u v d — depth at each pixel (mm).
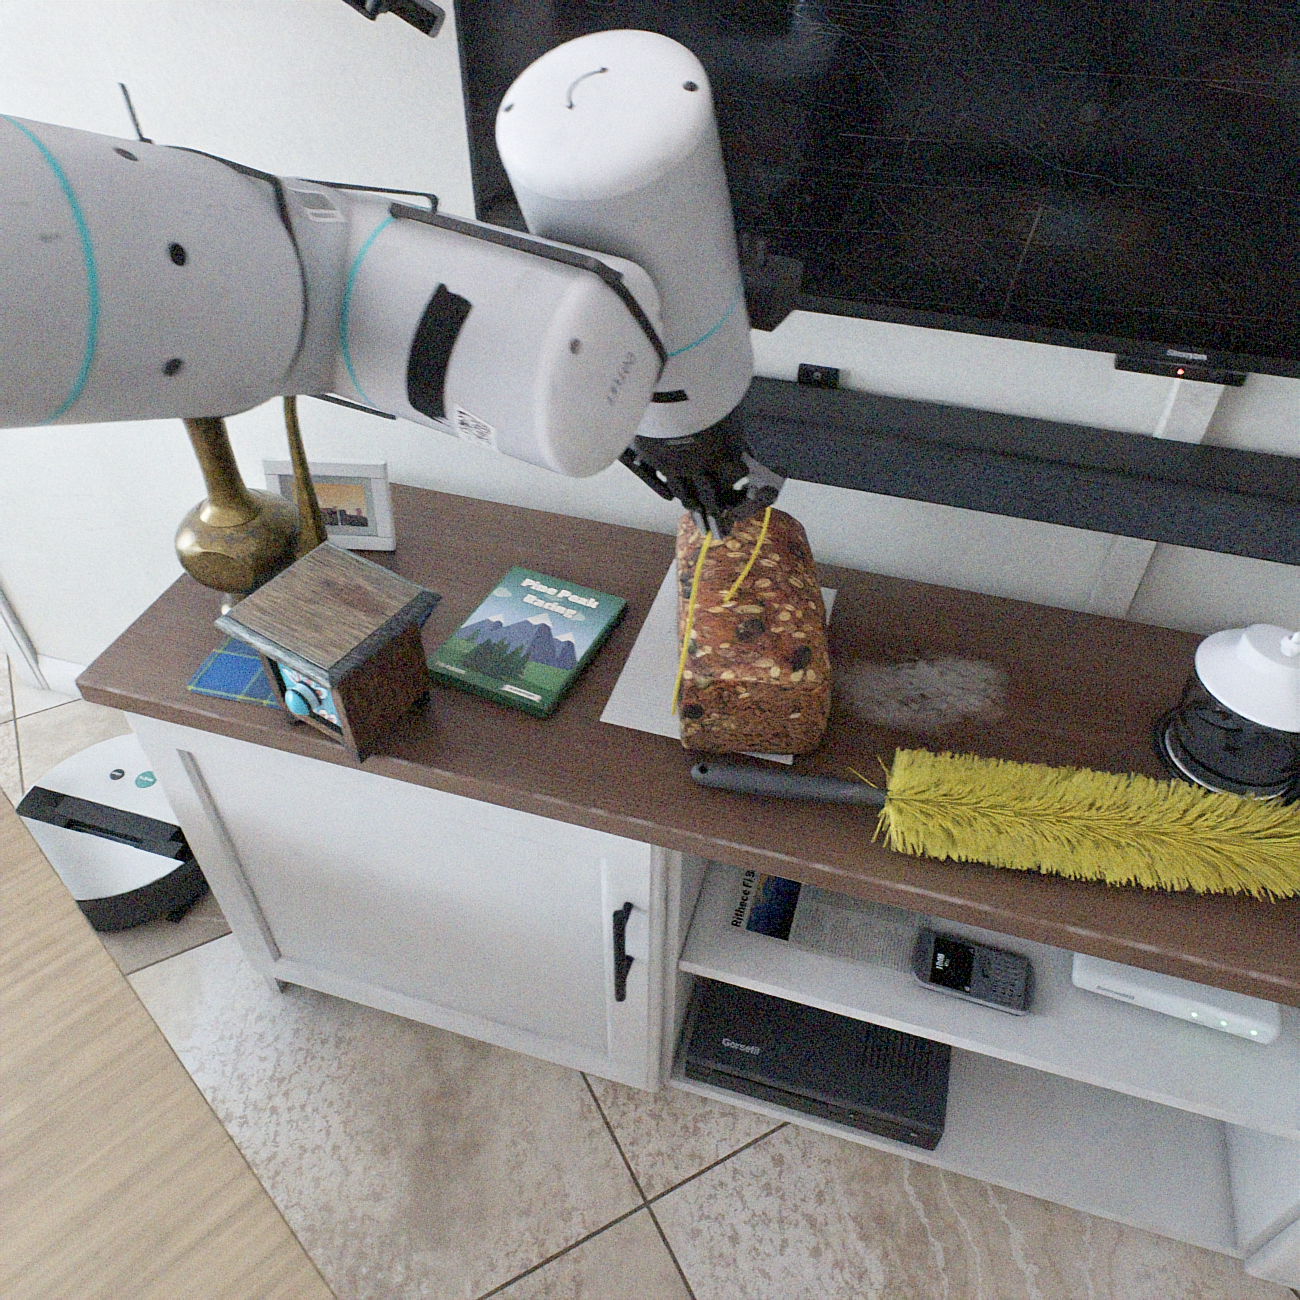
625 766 897
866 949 1080
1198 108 708
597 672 983
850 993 1043
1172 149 728
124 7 984
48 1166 784
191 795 1079
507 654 981
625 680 975
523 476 1220
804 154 802
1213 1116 971
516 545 1128
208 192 379
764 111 790
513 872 1009
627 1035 1151
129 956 1462
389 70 950
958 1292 1163
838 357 1006
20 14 1020
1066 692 969
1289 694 813
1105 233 776
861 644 1015
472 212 1018
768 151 808
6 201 309
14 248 310
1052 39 706
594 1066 1231
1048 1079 1244
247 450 1325
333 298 460
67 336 332
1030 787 789
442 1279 1168
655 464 654
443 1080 1336
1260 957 766
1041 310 827
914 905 819
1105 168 748
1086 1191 1151
